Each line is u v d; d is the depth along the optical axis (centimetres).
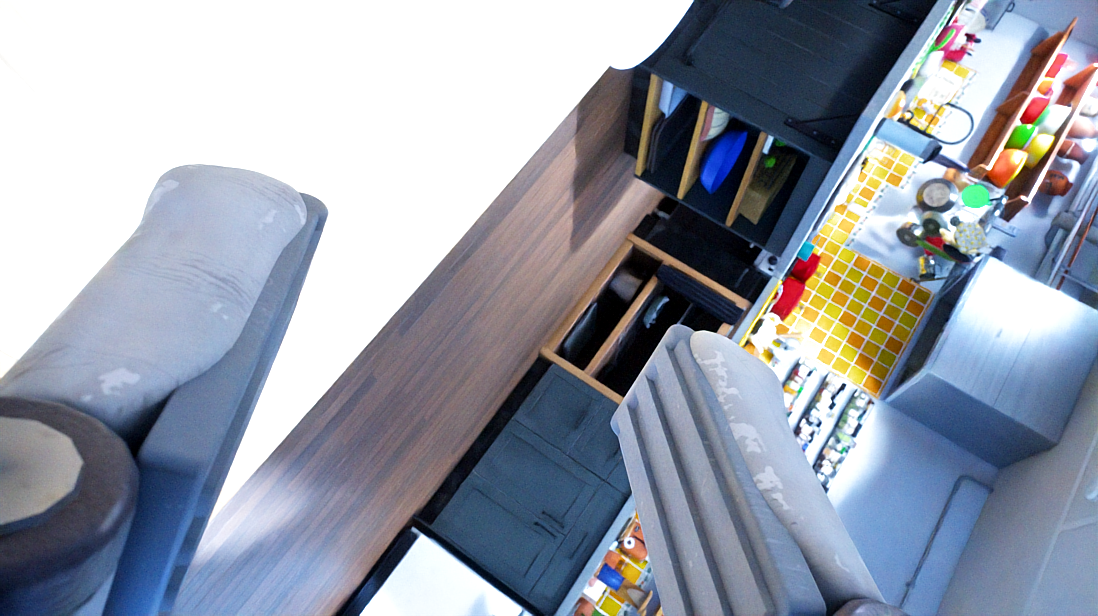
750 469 6.8
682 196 366.1
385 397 282.9
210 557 234.2
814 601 5.8
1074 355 459.3
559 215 342.4
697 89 305.9
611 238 449.7
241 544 247.4
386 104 27.1
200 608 247.8
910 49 273.0
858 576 6.3
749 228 362.9
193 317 5.2
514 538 402.5
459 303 295.2
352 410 263.7
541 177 297.8
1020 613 369.2
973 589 428.4
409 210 32.6
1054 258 557.9
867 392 510.8
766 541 6.1
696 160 348.0
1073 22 613.4
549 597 390.9
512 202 285.9
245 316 5.5
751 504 6.5
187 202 6.3
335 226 28.5
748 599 6.0
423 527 435.5
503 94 34.3
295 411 33.7
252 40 20.5
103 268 5.5
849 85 308.2
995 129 602.6
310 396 34.1
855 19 322.9
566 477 416.4
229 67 20.3
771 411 7.8
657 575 7.3
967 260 499.8
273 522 258.9
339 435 265.9
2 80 15.8
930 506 481.4
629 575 458.5
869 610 5.8
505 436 424.4
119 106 18.2
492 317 338.9
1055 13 638.0
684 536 7.0
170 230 6.0
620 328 454.0
